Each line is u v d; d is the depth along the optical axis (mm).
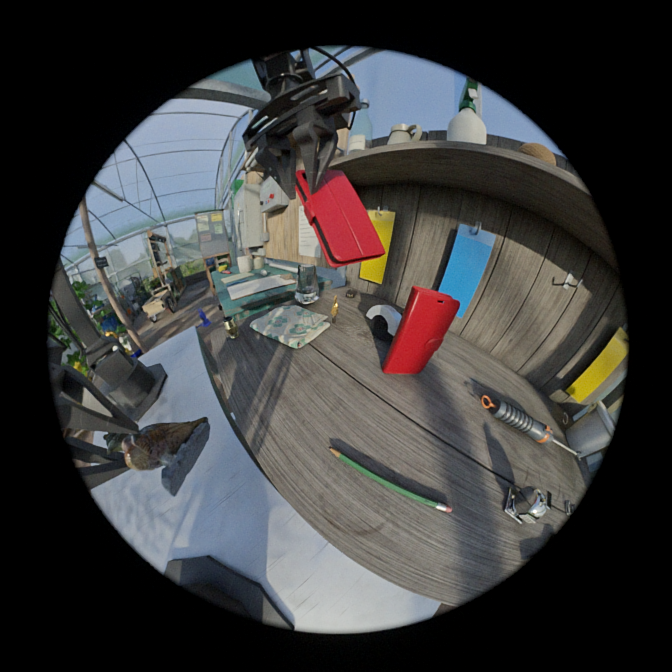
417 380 225
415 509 78
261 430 143
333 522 73
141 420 118
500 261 198
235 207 841
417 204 275
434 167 141
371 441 147
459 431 146
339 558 60
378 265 441
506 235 156
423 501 80
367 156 167
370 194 341
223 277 738
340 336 309
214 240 1874
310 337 290
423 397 198
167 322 1700
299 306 411
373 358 263
